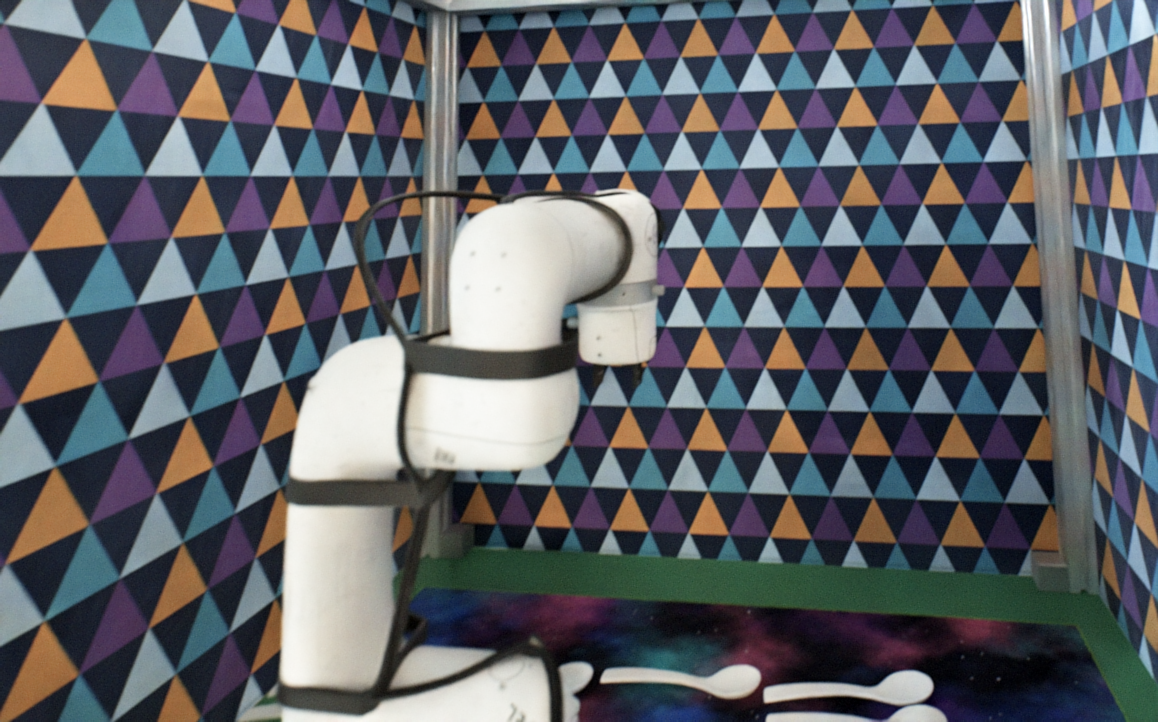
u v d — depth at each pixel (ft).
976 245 3.471
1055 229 3.333
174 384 2.318
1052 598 3.106
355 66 3.278
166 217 2.315
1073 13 3.177
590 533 3.593
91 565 2.039
